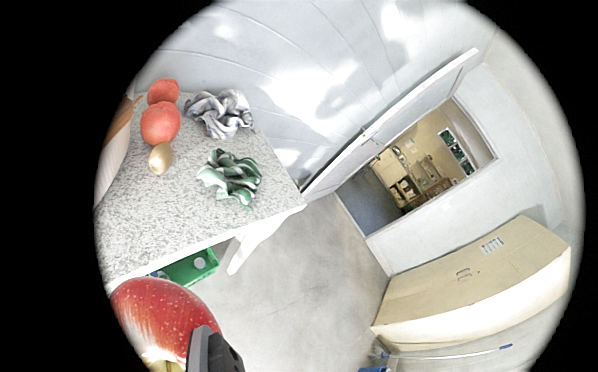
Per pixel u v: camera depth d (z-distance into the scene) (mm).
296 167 1154
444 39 465
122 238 76
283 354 740
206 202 200
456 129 3573
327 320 1115
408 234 1858
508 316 647
